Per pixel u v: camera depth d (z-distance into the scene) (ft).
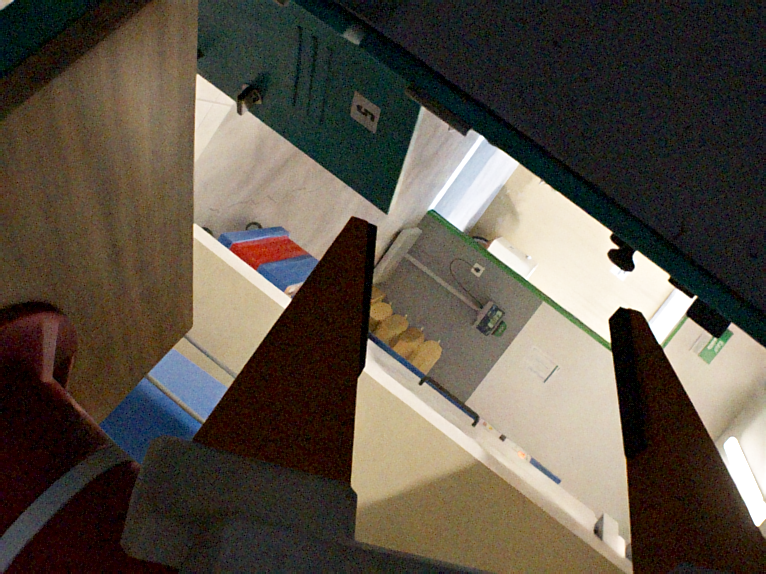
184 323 2.550
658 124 1.893
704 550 0.482
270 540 0.332
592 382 25.253
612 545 15.393
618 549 16.761
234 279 9.921
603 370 25.151
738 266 1.881
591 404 25.315
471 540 9.570
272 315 9.856
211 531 0.330
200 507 0.387
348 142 3.622
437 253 25.948
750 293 1.880
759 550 0.497
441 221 25.822
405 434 9.631
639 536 0.511
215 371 10.078
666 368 0.574
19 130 1.281
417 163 20.432
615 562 9.289
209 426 0.421
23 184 1.383
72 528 1.479
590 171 1.937
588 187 1.956
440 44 1.986
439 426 9.614
